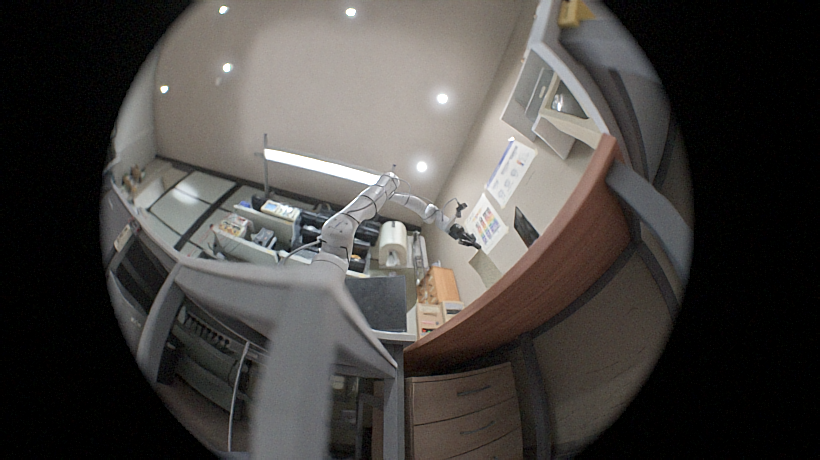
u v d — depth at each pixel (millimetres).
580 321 355
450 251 1545
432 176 2027
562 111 333
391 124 1675
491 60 1186
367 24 1011
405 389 384
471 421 271
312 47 1109
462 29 1010
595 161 128
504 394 349
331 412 641
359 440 444
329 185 2085
